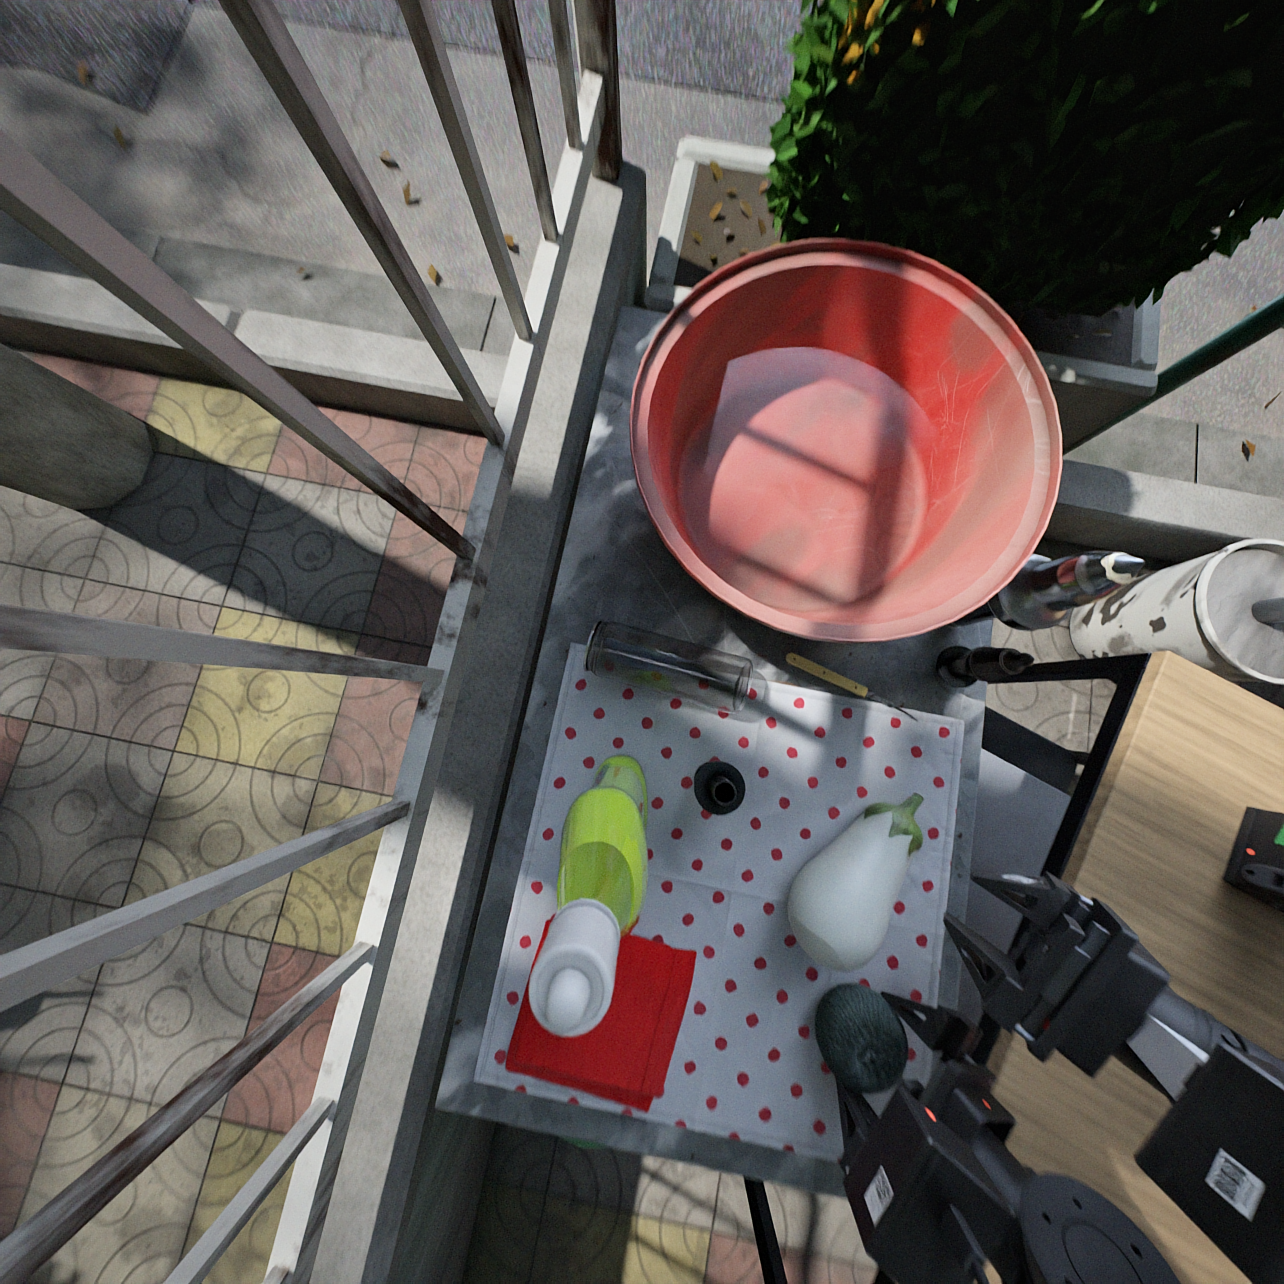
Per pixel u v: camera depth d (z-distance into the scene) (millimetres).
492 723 459
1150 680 450
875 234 535
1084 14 345
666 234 633
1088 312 575
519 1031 341
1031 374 307
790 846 367
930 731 380
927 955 356
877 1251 185
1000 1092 394
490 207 306
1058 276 539
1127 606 860
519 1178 839
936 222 511
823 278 328
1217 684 444
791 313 349
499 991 352
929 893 363
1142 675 463
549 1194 835
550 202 399
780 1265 513
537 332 416
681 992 342
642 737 379
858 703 383
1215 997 405
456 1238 692
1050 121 410
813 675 387
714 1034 348
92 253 121
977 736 381
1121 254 506
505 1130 849
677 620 393
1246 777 432
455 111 252
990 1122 276
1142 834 424
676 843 367
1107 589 256
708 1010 350
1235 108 383
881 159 466
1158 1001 220
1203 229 469
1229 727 438
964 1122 250
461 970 442
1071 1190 197
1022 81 394
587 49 440
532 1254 822
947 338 331
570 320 523
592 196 546
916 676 387
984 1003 257
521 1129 850
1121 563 247
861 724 380
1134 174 439
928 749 378
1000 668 316
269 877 226
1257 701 442
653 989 338
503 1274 818
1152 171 435
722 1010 350
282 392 182
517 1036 340
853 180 488
